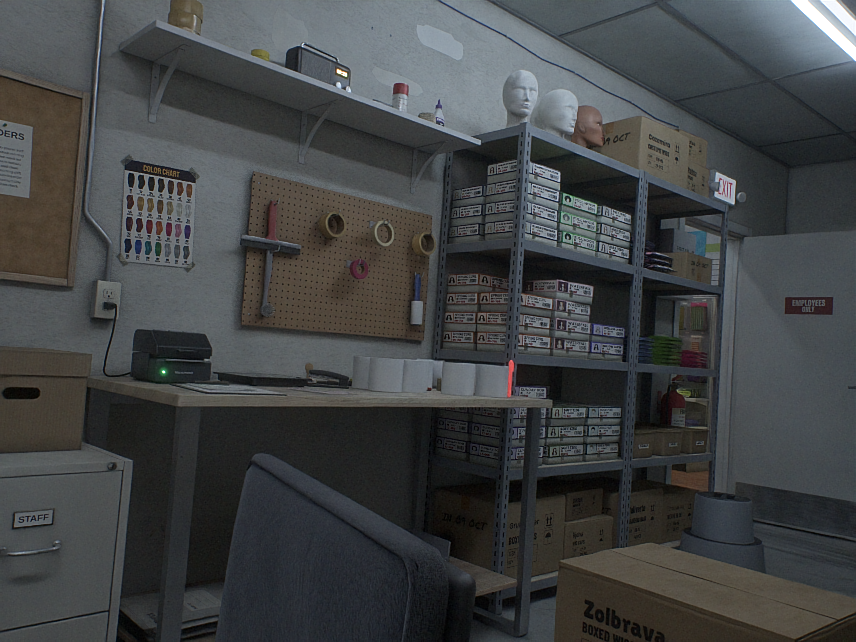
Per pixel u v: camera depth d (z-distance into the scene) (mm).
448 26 3379
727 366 5534
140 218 2427
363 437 3079
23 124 2183
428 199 3311
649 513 3840
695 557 1534
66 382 1893
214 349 2616
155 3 2458
